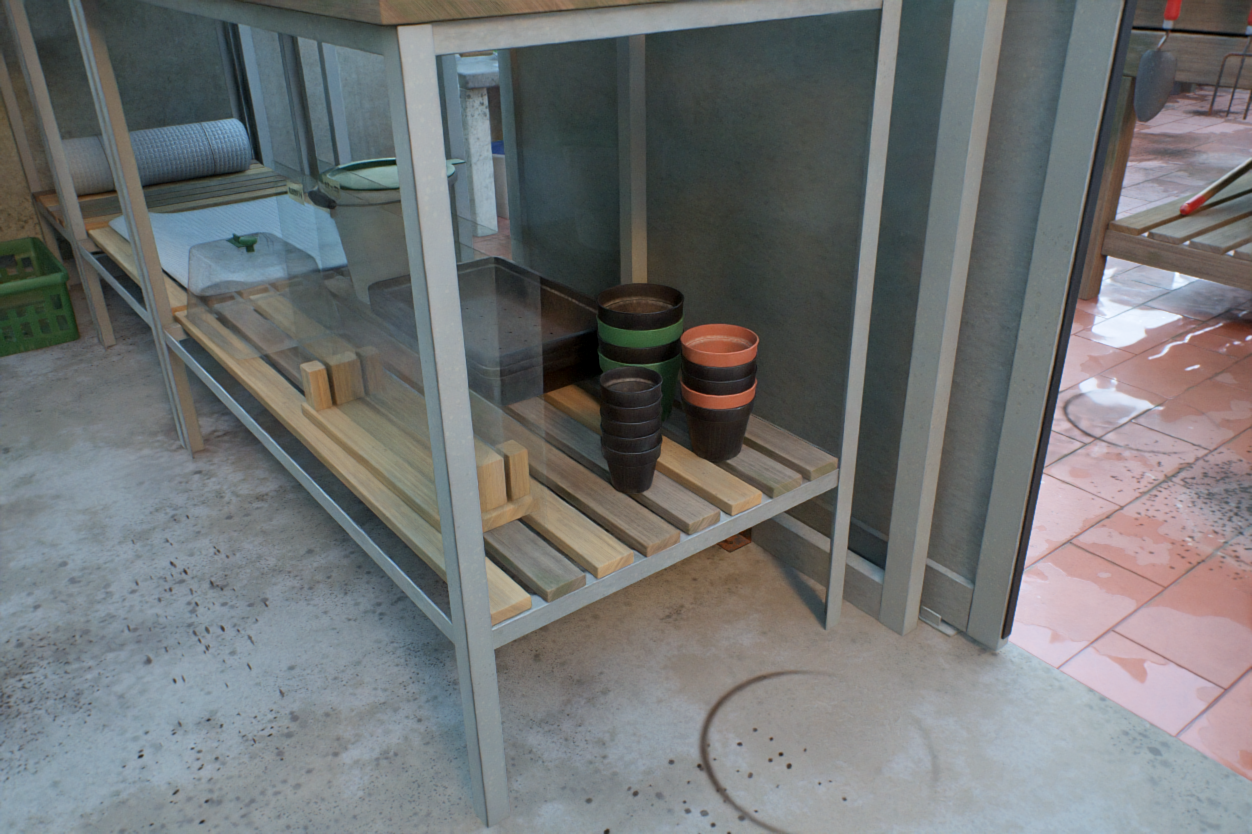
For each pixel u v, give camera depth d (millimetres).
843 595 1377
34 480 1709
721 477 1167
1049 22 987
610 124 1595
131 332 2307
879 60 996
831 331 1342
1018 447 1144
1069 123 987
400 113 723
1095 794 1074
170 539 1541
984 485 1214
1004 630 1244
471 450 857
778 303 1408
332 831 1047
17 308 2445
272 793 1093
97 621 1365
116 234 2095
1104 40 938
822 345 1363
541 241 1866
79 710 1213
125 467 1744
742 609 1364
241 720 1193
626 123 1453
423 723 1183
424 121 726
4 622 1367
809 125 1269
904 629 1303
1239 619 1329
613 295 1282
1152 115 2081
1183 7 2036
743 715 1186
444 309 792
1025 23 1007
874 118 1022
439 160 744
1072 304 1054
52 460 1771
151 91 2596
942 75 1098
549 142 1749
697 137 1441
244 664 1282
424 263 767
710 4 850
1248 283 2107
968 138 1018
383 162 1749
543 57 1688
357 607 1382
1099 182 999
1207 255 2155
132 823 1061
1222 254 2134
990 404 1173
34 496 1662
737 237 1436
